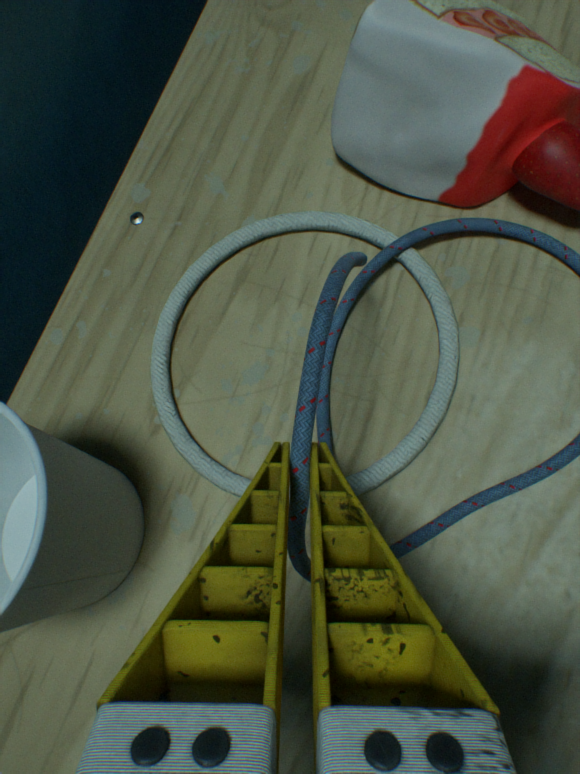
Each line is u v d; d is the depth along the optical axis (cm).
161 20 34.9
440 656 8.6
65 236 32.7
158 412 23.7
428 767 6.8
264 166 27.1
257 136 27.7
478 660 19.5
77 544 17.5
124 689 7.9
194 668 9.1
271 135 27.6
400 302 23.8
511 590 20.0
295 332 24.3
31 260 30.8
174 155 28.3
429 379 22.7
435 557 20.7
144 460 23.8
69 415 25.1
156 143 28.7
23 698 21.9
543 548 20.2
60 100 29.5
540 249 23.4
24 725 21.6
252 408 23.7
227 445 23.4
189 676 9.2
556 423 21.3
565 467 20.8
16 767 21.2
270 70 28.7
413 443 21.2
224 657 9.0
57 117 29.6
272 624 8.9
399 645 8.8
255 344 24.5
